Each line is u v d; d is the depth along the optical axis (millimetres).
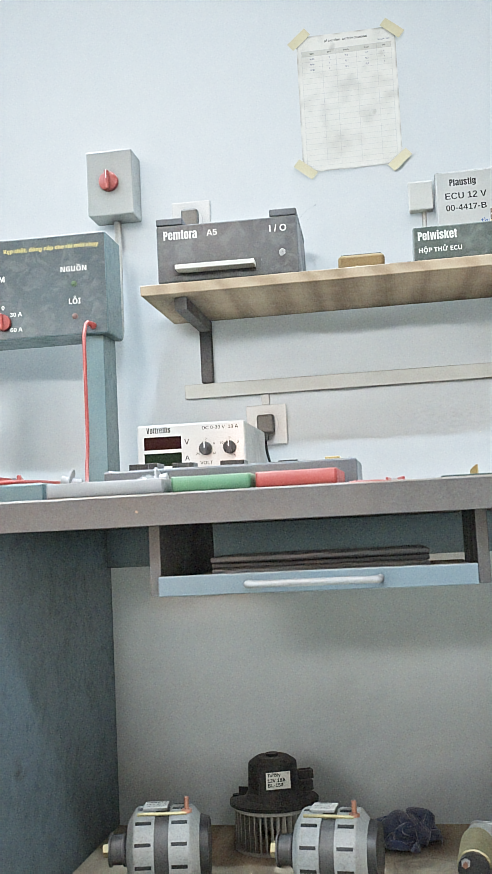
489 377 2025
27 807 1589
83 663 1891
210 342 2117
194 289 1873
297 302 2004
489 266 1798
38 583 1693
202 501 1394
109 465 1930
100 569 2028
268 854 1788
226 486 1409
